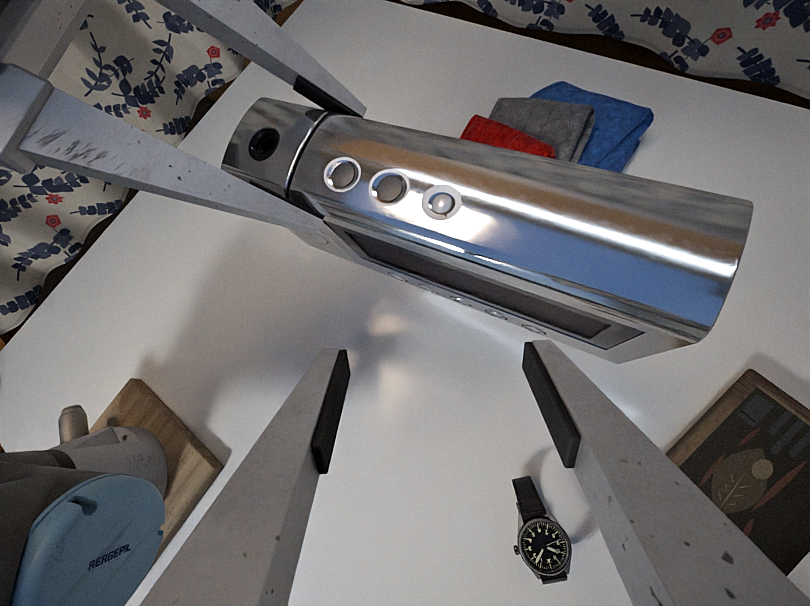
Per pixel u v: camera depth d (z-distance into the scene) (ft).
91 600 0.717
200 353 1.510
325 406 0.260
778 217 1.192
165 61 1.806
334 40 1.945
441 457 1.185
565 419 0.234
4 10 0.353
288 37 0.494
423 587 1.084
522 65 1.618
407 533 1.137
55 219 1.743
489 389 1.219
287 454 0.222
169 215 1.801
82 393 1.576
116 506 0.768
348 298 1.441
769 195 1.219
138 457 1.250
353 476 1.226
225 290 1.584
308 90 0.517
